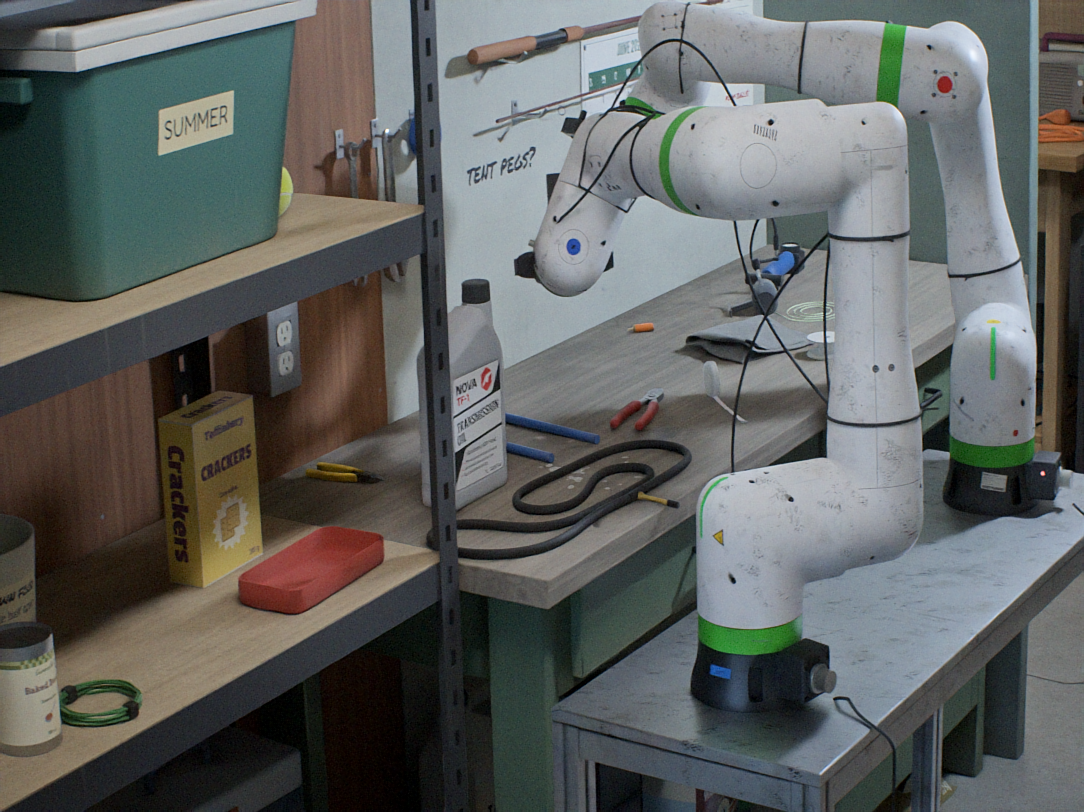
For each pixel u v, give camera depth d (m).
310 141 3.270
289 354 3.200
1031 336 3.483
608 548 2.967
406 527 3.050
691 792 3.512
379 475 3.234
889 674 2.877
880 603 3.106
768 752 2.680
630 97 3.519
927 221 4.350
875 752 2.750
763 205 2.699
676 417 3.469
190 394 3.084
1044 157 5.371
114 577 2.847
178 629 2.675
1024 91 4.177
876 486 2.805
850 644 2.976
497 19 3.650
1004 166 4.234
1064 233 5.478
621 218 3.112
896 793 4.250
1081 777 4.399
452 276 3.617
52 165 2.350
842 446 2.818
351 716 3.501
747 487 2.767
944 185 3.554
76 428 2.912
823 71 3.341
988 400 3.388
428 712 3.684
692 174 2.708
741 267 4.368
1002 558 3.245
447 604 2.881
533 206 3.800
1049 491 3.419
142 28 2.358
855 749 2.693
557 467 3.264
